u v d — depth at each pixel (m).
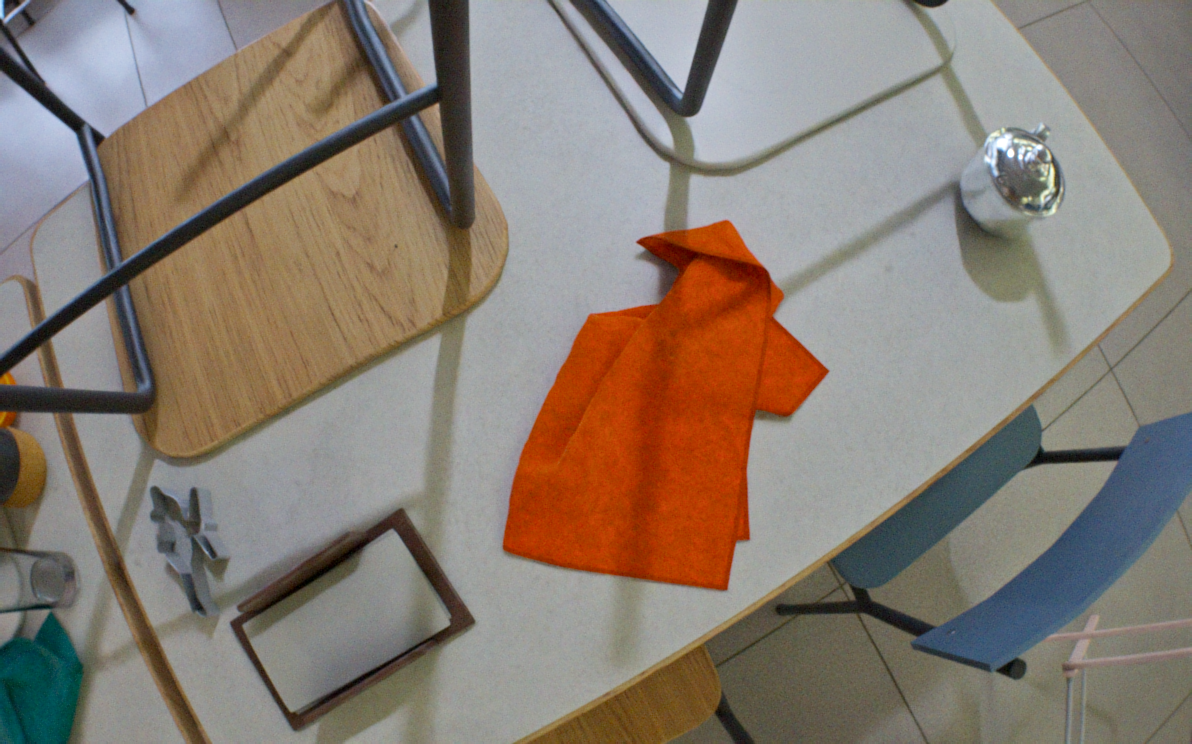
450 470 0.586
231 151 0.638
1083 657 1.058
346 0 0.651
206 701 0.543
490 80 0.662
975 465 0.872
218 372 0.592
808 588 1.280
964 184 0.605
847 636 1.259
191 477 0.585
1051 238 0.629
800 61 0.653
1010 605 0.616
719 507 0.575
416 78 0.651
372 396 0.599
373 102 0.646
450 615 0.555
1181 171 1.476
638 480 0.580
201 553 0.563
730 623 0.561
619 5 0.667
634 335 0.584
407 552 0.557
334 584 0.551
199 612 0.538
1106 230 0.632
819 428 0.592
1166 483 0.571
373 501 0.581
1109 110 1.508
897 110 0.656
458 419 0.595
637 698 0.818
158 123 0.649
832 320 0.611
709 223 0.629
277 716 0.542
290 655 0.538
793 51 0.656
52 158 1.495
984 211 0.588
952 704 1.224
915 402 0.596
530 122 0.651
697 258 0.602
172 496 0.557
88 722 0.533
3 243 1.447
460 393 0.599
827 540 0.572
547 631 0.559
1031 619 0.549
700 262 0.599
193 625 0.557
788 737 1.221
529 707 0.546
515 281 0.619
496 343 0.608
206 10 1.575
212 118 0.647
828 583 1.281
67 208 0.644
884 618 0.791
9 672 0.512
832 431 0.591
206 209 0.356
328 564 0.559
